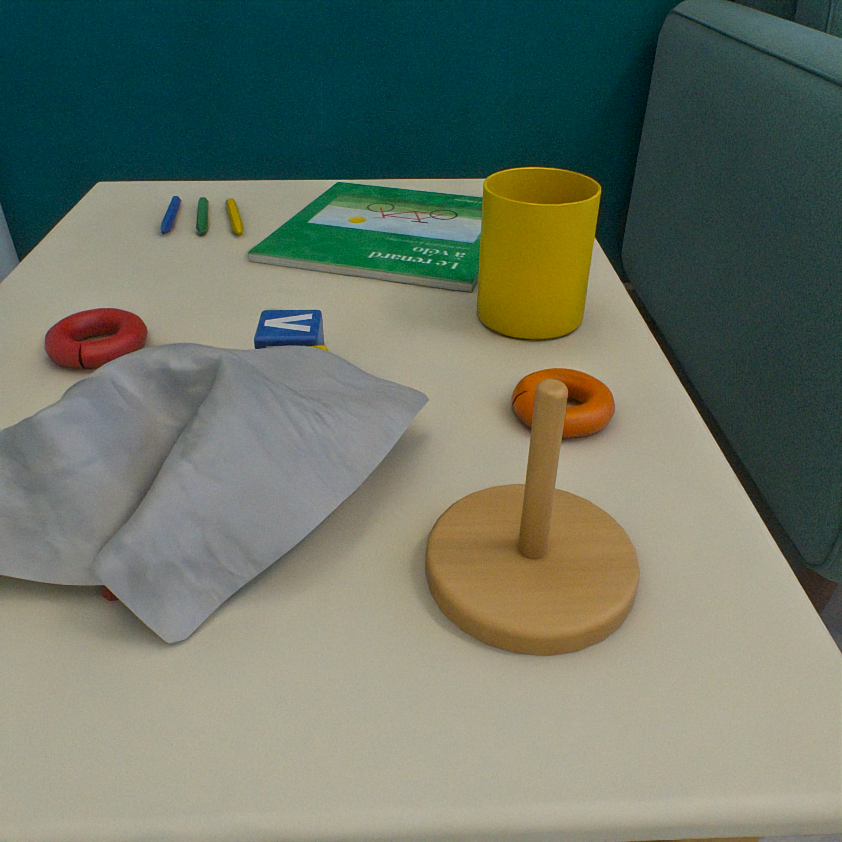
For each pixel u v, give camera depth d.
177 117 1.291
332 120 1.303
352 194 0.772
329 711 0.300
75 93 1.263
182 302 0.592
